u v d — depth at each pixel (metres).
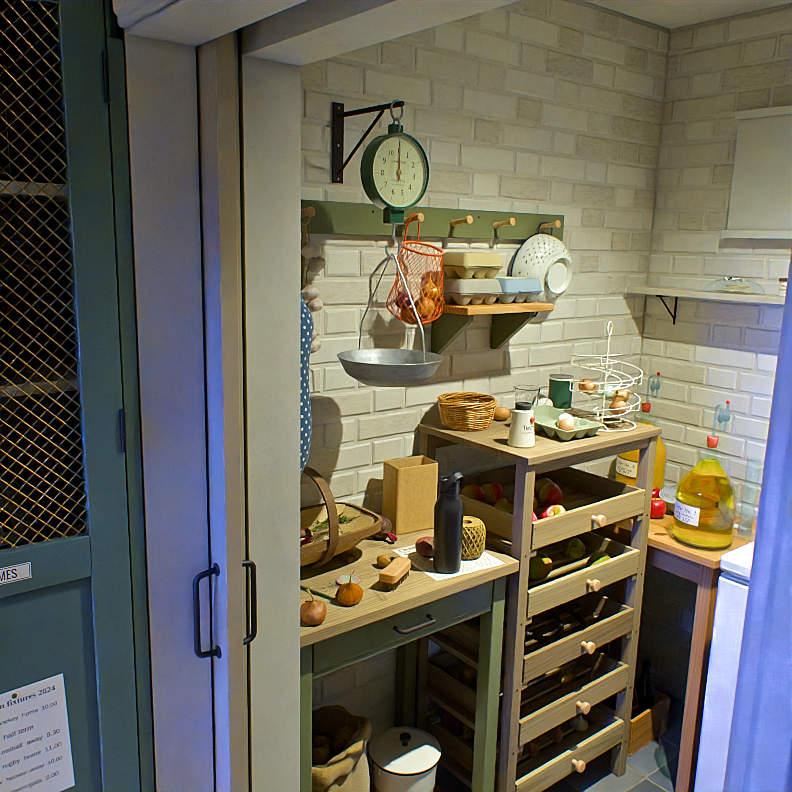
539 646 2.189
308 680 1.630
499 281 2.172
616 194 2.625
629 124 2.600
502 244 2.327
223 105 1.189
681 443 2.782
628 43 2.531
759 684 0.449
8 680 1.201
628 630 2.346
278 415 1.416
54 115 1.378
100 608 1.265
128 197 1.180
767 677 0.442
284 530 1.468
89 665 1.278
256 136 1.294
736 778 0.470
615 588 2.973
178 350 1.274
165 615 1.343
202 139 1.232
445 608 1.859
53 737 1.261
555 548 2.463
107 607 1.272
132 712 1.333
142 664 1.331
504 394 2.453
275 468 1.431
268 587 1.468
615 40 2.489
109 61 1.130
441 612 1.852
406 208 1.751
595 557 2.269
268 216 1.333
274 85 1.298
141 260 1.210
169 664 1.365
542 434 2.142
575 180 2.486
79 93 1.110
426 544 1.935
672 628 2.888
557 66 2.340
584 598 2.481
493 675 2.017
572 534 2.082
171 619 1.352
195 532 1.352
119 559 1.270
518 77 2.248
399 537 2.087
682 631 2.856
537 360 2.517
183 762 1.418
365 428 2.121
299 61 1.286
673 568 2.329
